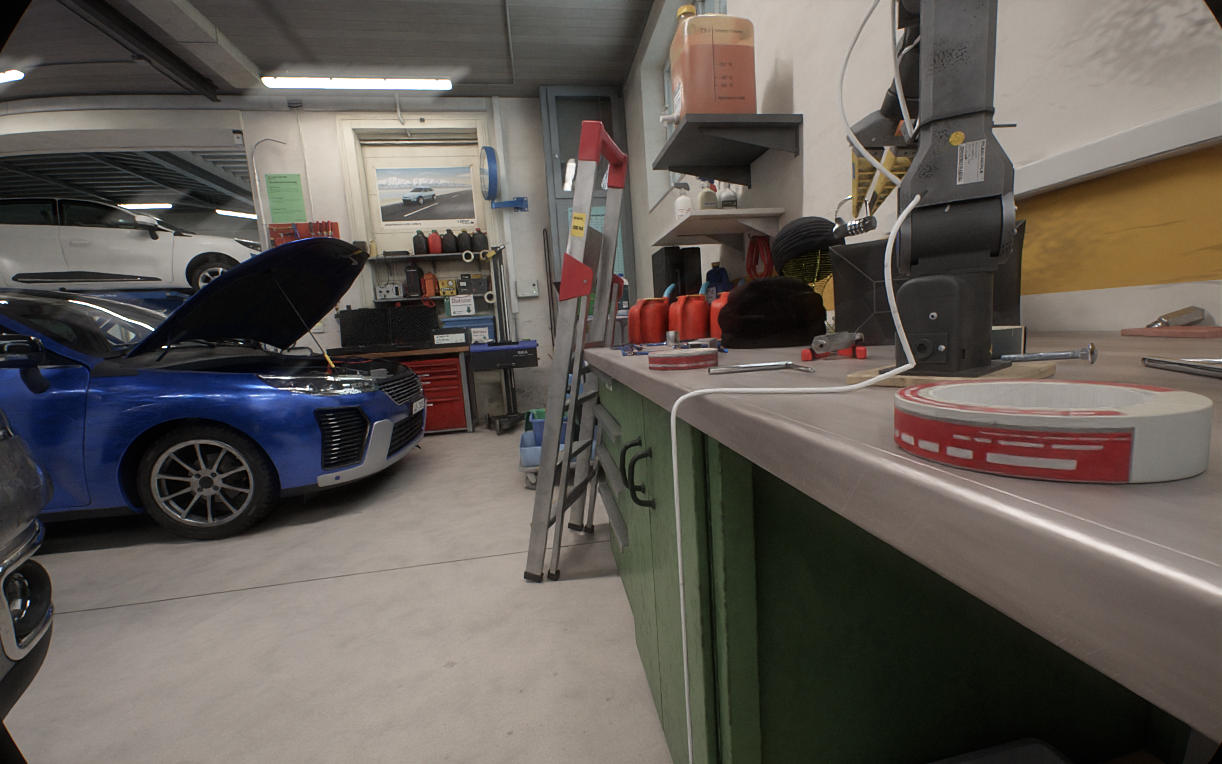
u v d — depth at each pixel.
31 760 1.116
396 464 3.798
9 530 0.782
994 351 0.584
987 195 0.403
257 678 1.407
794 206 1.989
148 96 4.531
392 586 1.889
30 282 6.090
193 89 4.544
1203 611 0.114
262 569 2.113
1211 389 0.327
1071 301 0.985
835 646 0.703
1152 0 0.806
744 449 0.381
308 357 3.917
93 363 2.376
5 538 0.775
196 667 1.477
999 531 0.166
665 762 1.045
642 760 1.053
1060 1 0.956
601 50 4.349
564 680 1.314
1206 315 0.785
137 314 3.594
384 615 1.690
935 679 0.740
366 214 5.053
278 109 4.733
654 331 2.124
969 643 0.743
